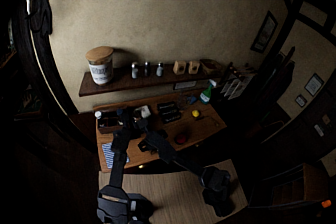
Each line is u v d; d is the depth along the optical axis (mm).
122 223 87
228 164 716
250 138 1957
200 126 858
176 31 591
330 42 612
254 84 1585
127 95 714
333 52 605
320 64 846
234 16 700
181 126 808
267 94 1367
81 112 540
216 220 341
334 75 644
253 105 1651
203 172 346
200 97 1068
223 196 394
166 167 1200
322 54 785
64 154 619
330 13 418
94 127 705
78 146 848
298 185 723
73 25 248
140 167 560
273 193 991
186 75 682
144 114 739
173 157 336
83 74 424
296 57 1185
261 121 1774
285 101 1438
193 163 358
